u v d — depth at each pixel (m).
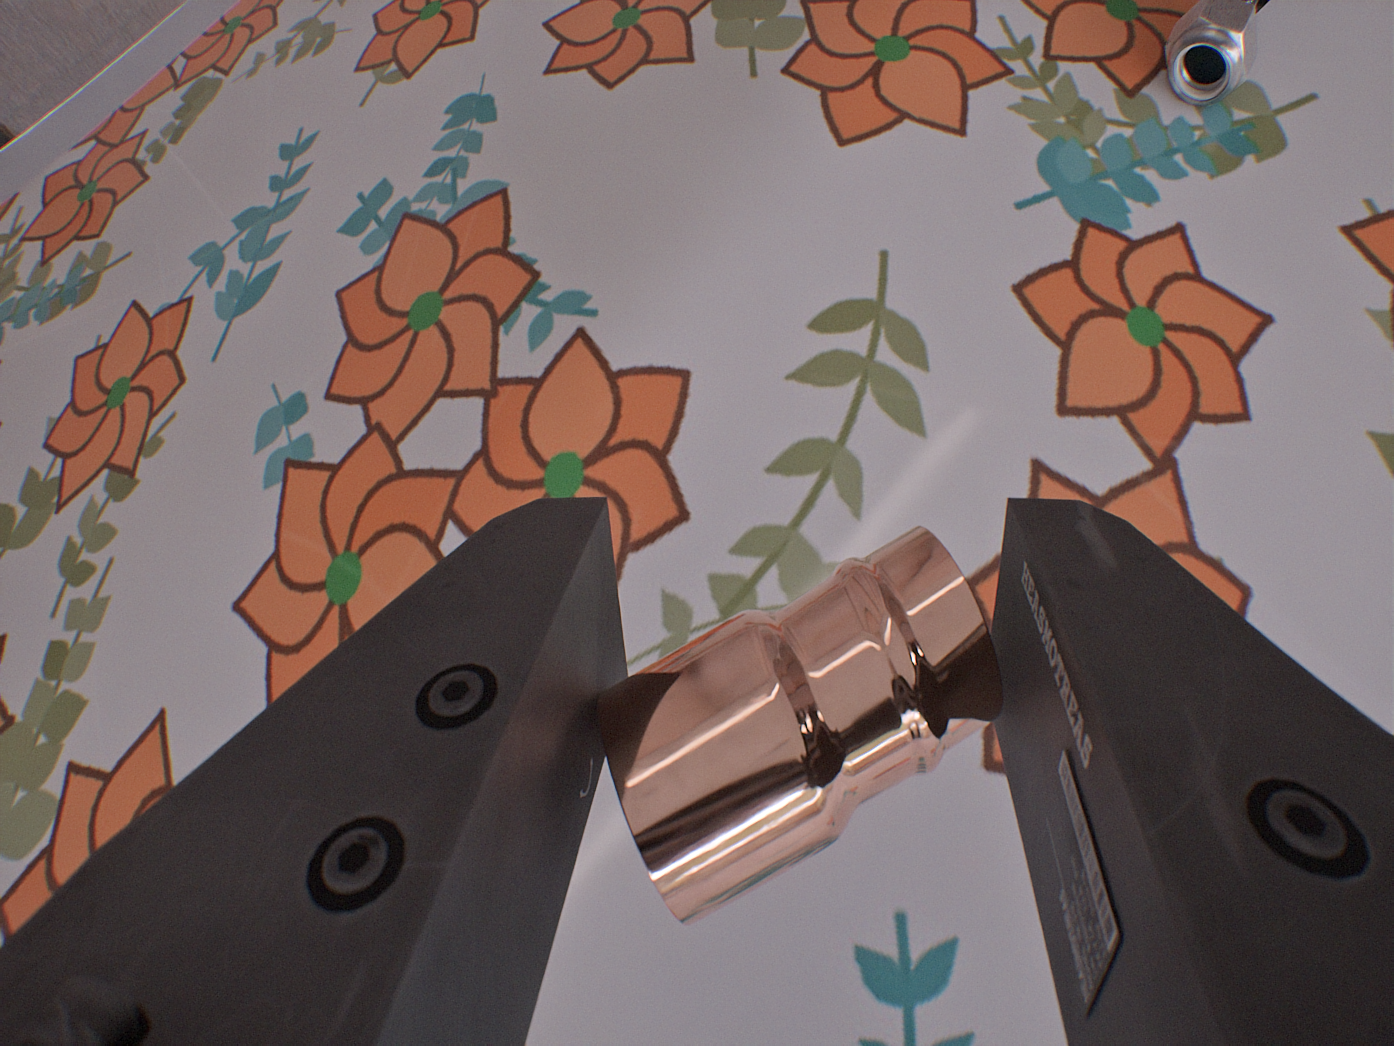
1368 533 0.144
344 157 0.255
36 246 0.284
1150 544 0.080
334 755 0.060
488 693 0.066
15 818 0.183
